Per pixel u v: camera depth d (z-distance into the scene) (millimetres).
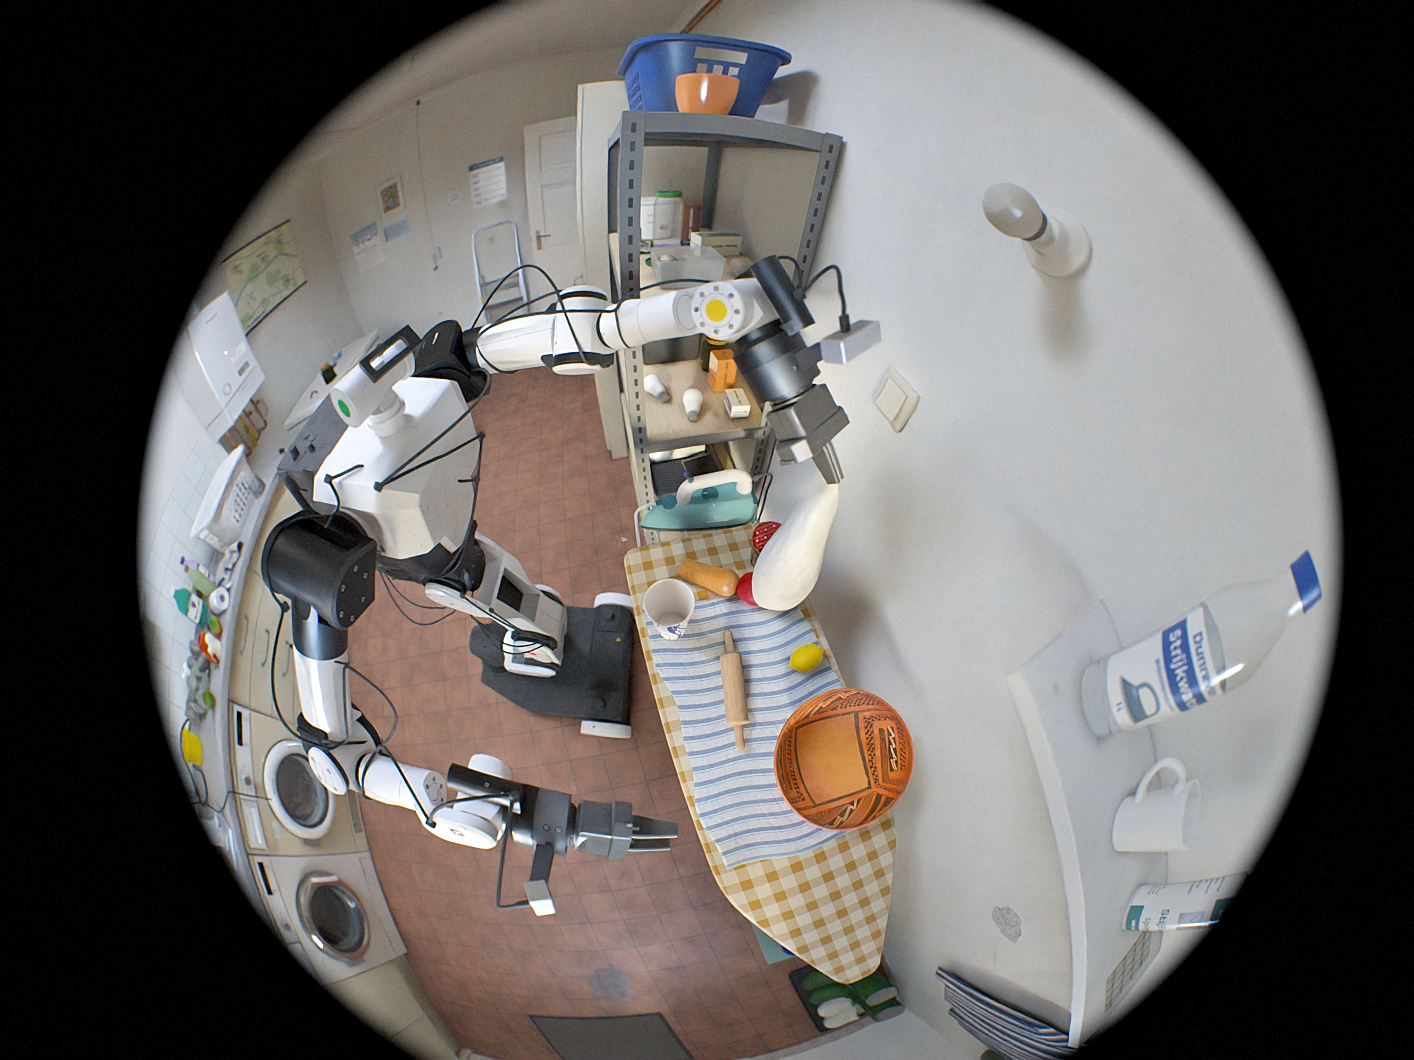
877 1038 490
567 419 2254
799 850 546
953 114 185
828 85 304
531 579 1664
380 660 1279
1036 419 331
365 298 1543
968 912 468
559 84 846
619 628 1404
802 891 501
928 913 617
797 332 380
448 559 510
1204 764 114
